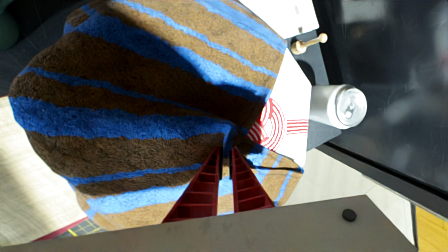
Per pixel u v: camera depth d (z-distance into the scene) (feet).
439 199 1.134
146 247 0.170
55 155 0.362
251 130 0.639
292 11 1.058
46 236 0.809
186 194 0.327
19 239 0.765
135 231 0.181
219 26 0.541
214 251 0.179
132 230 0.181
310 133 1.437
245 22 0.590
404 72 0.947
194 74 0.492
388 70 1.018
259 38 0.606
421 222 8.638
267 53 0.612
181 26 0.488
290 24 1.069
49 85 0.353
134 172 0.443
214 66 0.522
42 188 0.763
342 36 1.179
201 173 0.383
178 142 0.448
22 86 0.341
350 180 6.250
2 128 0.679
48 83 0.353
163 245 0.175
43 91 0.349
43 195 0.769
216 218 0.213
